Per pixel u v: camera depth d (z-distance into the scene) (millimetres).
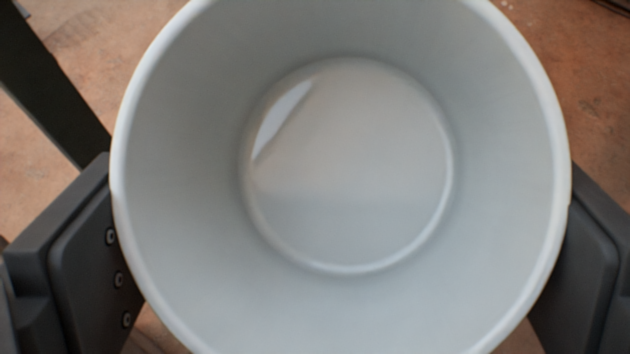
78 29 1306
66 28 1310
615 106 1123
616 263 78
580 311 86
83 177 99
